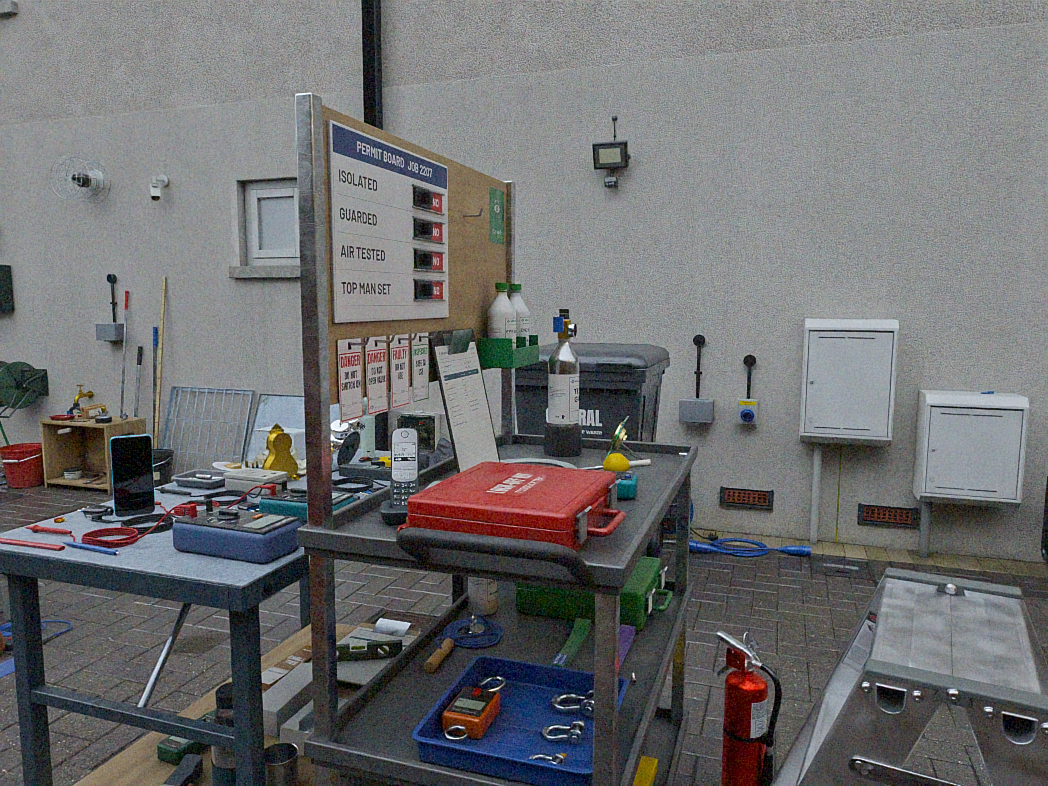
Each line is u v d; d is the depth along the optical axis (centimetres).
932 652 105.2
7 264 561.8
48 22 524.1
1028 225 348.4
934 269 362.7
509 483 125.4
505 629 168.3
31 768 143.5
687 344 405.2
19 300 561.9
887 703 98.1
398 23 439.1
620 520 120.9
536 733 127.2
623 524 128.3
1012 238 351.0
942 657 103.7
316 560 118.1
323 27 455.2
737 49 380.9
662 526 389.5
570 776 111.5
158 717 132.4
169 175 504.5
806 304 383.5
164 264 514.3
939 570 352.0
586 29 404.3
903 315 369.3
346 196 120.6
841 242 374.6
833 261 377.0
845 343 360.2
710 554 372.1
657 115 397.2
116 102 512.4
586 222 415.7
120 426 485.6
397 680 145.6
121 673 251.9
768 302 389.2
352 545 114.2
